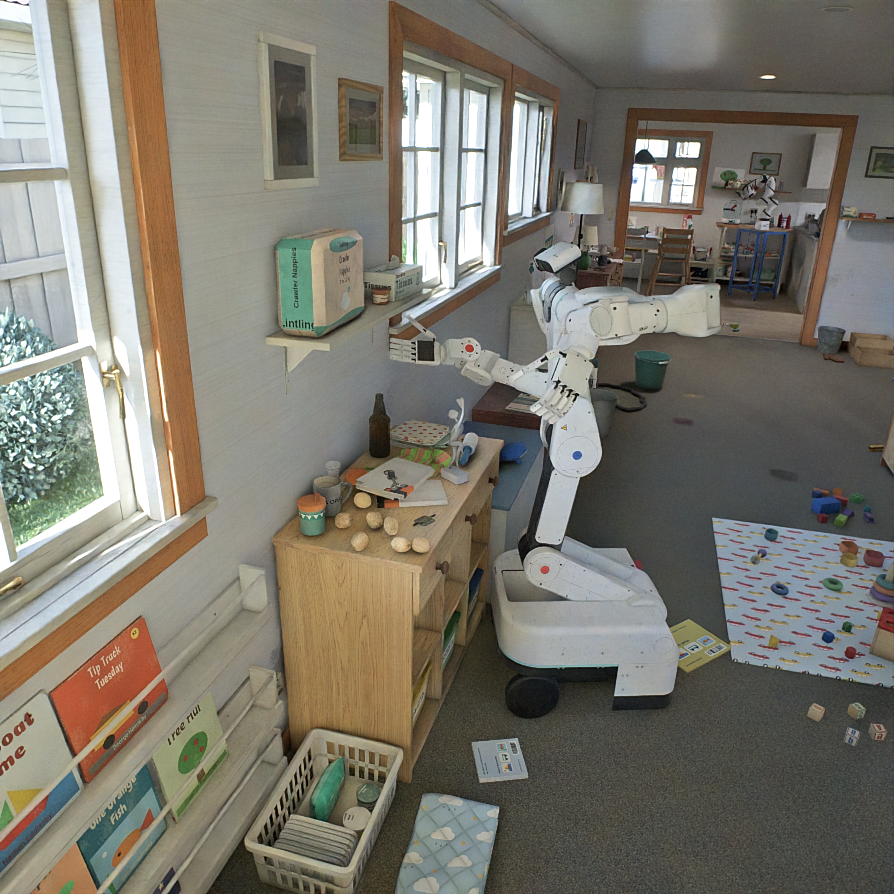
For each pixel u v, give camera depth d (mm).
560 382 1611
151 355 1410
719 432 4993
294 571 1991
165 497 1514
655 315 1702
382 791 1927
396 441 2577
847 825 2046
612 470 4346
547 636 2276
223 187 1557
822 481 4279
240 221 1638
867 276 7019
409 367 2901
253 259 1712
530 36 4081
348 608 1982
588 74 6038
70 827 1216
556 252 2042
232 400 1711
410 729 2078
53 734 1257
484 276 3706
